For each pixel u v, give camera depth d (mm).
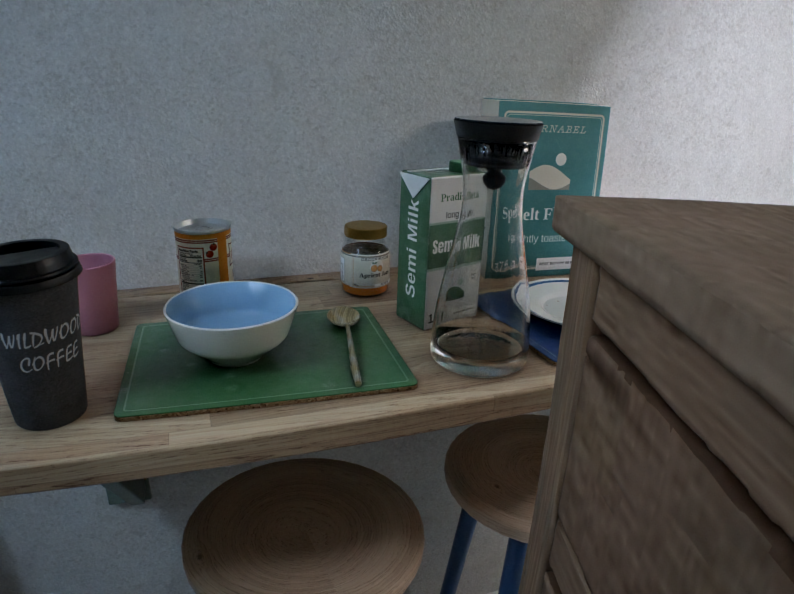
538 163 866
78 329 493
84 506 913
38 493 878
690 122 1073
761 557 188
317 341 668
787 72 1122
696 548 232
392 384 582
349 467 890
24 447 460
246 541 733
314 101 829
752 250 266
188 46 747
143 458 472
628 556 293
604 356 334
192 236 708
